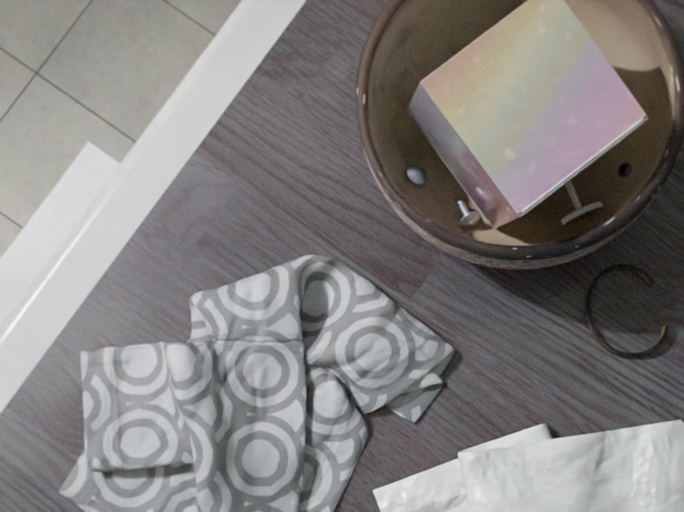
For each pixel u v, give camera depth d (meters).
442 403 0.845
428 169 0.841
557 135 0.729
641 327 0.850
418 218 0.761
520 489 0.816
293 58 0.872
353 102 0.868
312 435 0.832
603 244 0.785
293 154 0.865
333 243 0.858
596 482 0.830
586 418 0.844
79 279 0.857
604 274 0.851
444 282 0.854
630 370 0.847
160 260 0.857
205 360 0.809
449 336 0.850
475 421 0.844
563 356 0.848
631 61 0.830
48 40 1.757
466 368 0.848
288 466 0.826
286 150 0.865
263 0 0.878
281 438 0.826
